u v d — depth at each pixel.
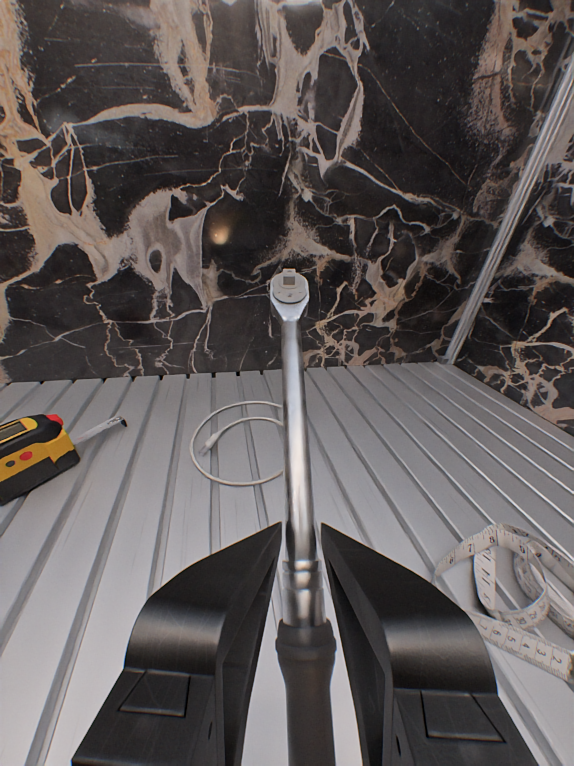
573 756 0.155
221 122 0.345
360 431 0.407
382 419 0.438
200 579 0.067
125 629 0.191
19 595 0.204
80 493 0.281
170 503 0.292
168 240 0.399
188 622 0.054
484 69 0.381
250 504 0.286
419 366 0.635
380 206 0.446
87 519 0.258
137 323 0.449
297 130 0.368
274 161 0.380
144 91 0.314
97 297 0.415
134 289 0.422
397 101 0.377
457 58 0.368
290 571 0.111
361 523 0.279
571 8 0.367
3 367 0.434
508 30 0.364
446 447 0.390
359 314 0.545
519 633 0.194
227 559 0.080
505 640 0.196
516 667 0.188
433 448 0.386
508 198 0.492
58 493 0.279
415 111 0.388
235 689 0.070
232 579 0.068
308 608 0.102
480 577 0.234
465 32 0.355
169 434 0.370
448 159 0.433
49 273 0.384
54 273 0.385
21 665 0.171
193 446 0.348
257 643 0.081
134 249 0.394
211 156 0.360
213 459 0.352
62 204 0.349
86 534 0.246
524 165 0.467
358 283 0.509
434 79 0.374
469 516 0.293
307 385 0.516
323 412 0.443
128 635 0.188
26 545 0.233
